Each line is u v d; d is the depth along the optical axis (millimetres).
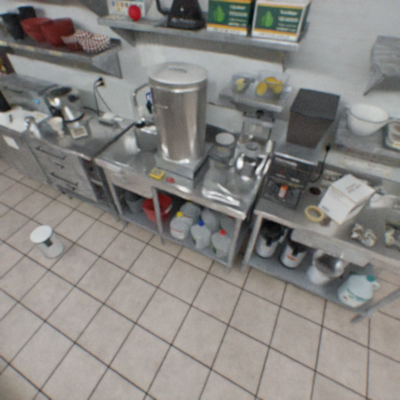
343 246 1299
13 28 1726
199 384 1580
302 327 1800
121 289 2008
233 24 1121
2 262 2182
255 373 1616
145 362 1664
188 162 1567
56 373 1626
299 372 1616
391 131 1191
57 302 1941
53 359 1680
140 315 1872
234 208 1436
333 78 1255
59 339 1763
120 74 1857
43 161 2196
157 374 1618
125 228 2421
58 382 1593
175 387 1570
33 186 2836
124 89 1961
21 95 2205
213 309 1895
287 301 1928
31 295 1980
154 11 1331
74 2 1650
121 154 2003
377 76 1048
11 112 2245
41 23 1609
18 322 1843
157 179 1610
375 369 1621
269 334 1771
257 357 1677
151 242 2309
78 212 2564
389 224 1490
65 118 2087
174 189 1564
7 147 2335
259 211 1423
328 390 1550
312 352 1692
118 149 1948
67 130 2023
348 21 1085
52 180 2395
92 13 1643
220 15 1121
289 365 1643
